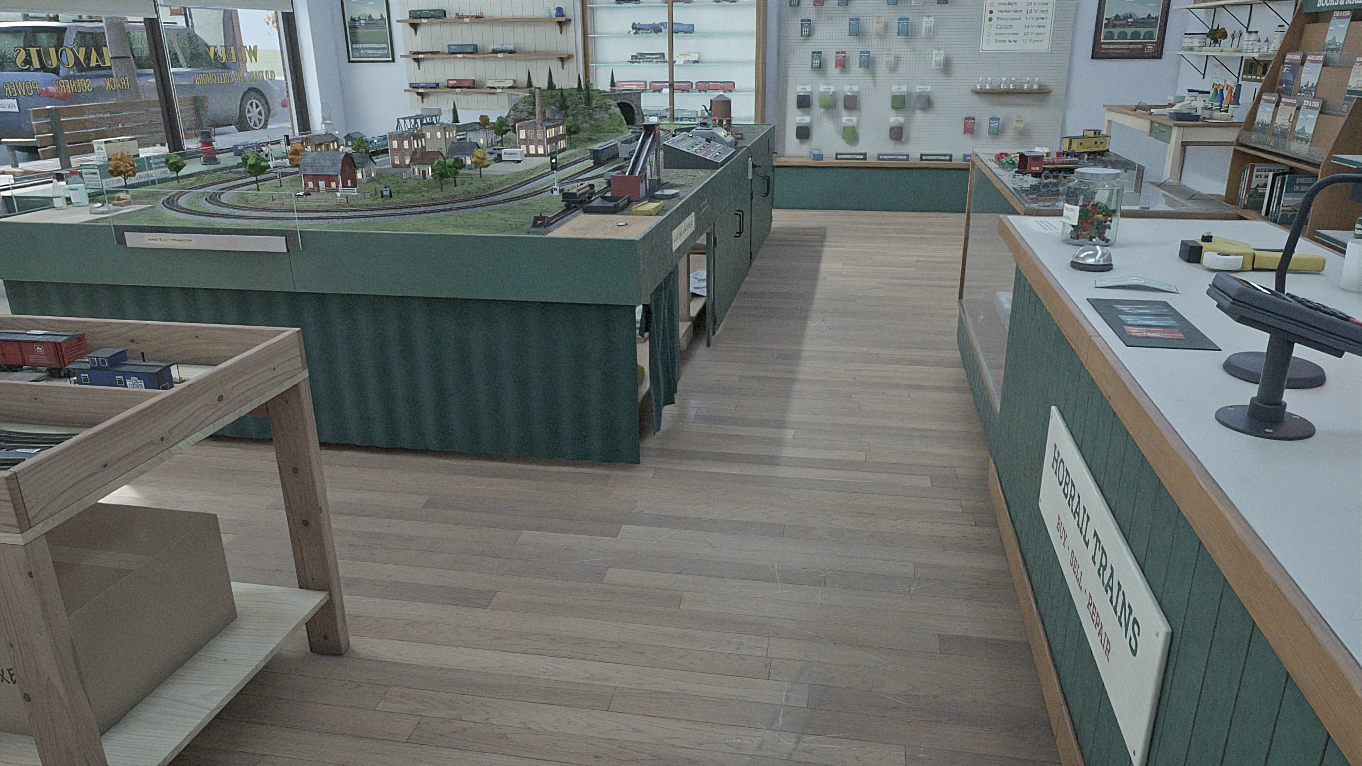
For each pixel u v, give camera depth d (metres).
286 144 4.792
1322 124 4.736
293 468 2.101
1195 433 1.159
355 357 3.251
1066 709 1.775
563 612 2.427
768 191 6.496
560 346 3.103
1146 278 1.872
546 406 3.181
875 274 5.946
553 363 3.131
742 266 5.526
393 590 2.532
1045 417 2.138
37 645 1.429
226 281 3.213
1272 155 5.153
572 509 2.966
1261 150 5.391
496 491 3.090
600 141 5.777
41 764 1.676
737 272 5.311
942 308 5.174
